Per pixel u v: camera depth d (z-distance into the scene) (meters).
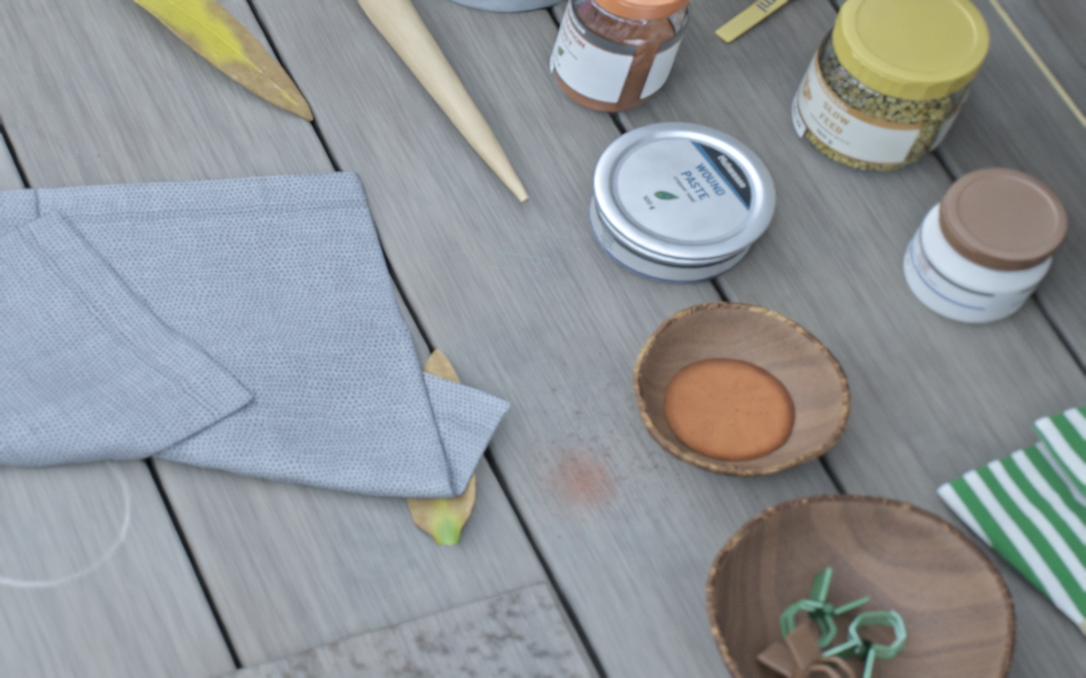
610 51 1.137
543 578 1.044
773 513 1.024
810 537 1.041
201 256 1.118
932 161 1.189
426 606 1.031
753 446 1.078
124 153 1.150
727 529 1.065
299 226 1.132
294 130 1.166
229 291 1.107
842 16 1.125
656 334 1.080
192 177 1.145
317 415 1.072
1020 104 1.215
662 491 1.073
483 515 1.058
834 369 1.079
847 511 1.035
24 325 1.085
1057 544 1.056
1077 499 1.072
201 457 1.049
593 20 1.167
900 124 1.134
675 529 1.063
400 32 1.183
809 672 1.005
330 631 1.021
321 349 1.088
